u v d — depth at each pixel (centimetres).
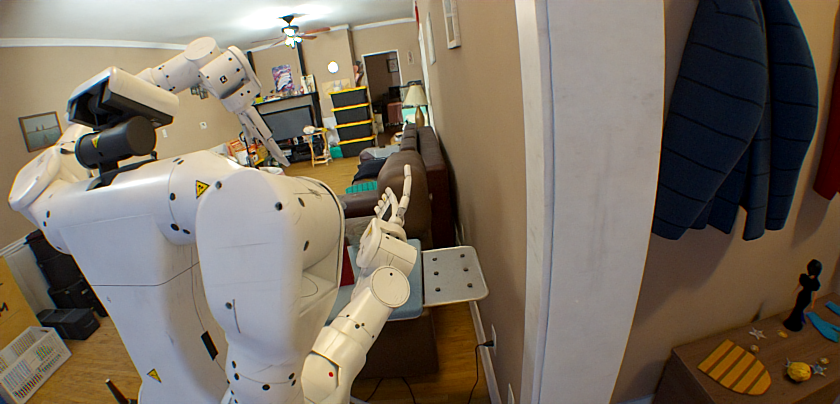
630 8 40.4
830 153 72.2
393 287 58.8
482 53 88.4
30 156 225.1
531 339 68.2
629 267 57.1
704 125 62.4
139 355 35.7
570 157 49.2
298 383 34.1
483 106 99.8
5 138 197.3
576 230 54.0
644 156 49.1
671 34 67.2
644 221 53.6
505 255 96.7
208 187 28.8
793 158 57.1
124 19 276.0
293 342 28.3
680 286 96.2
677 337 105.4
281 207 26.6
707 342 96.6
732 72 55.0
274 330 26.6
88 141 31.3
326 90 694.3
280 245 26.1
